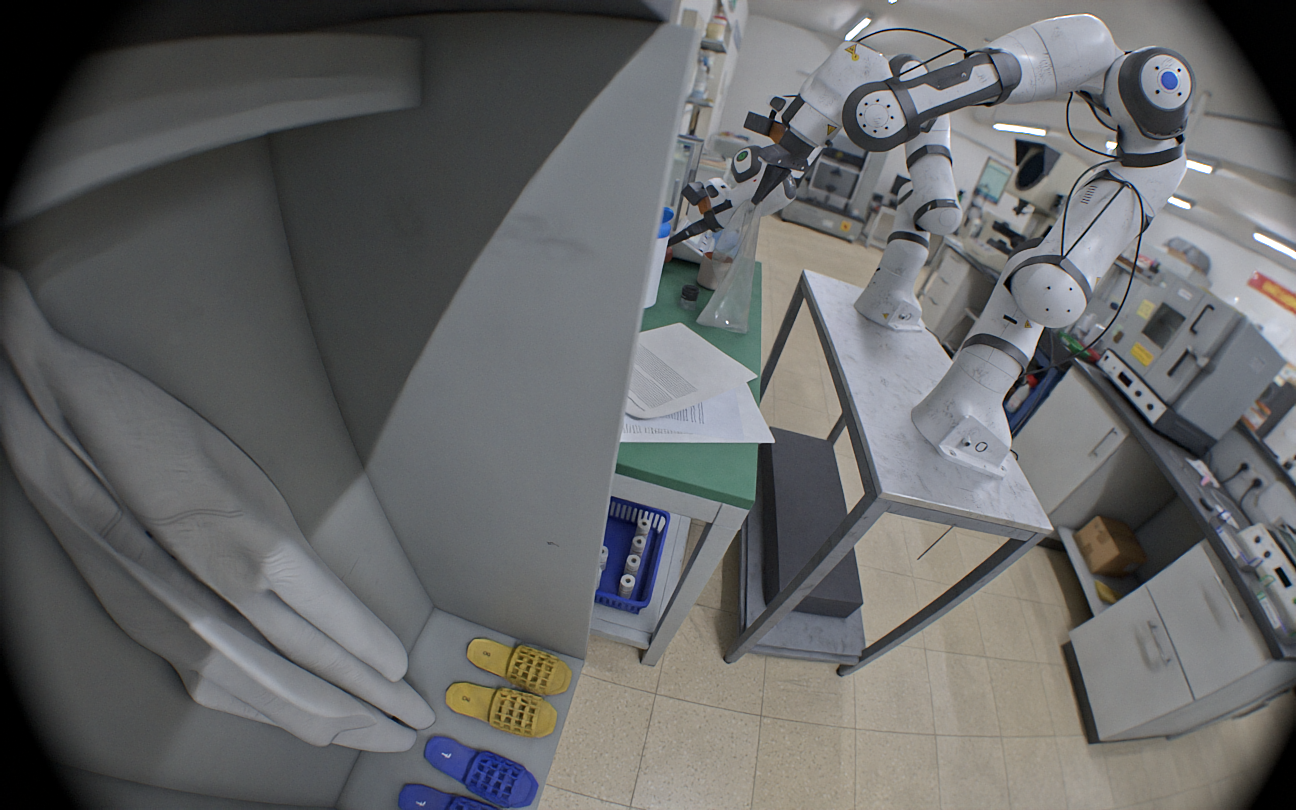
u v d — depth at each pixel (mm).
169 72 88
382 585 749
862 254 5003
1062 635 1324
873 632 1264
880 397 778
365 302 403
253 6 118
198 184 236
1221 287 2531
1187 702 658
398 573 805
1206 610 709
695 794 854
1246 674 513
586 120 260
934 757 961
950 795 873
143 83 80
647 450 591
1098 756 929
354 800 629
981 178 4651
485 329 399
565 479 525
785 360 2439
